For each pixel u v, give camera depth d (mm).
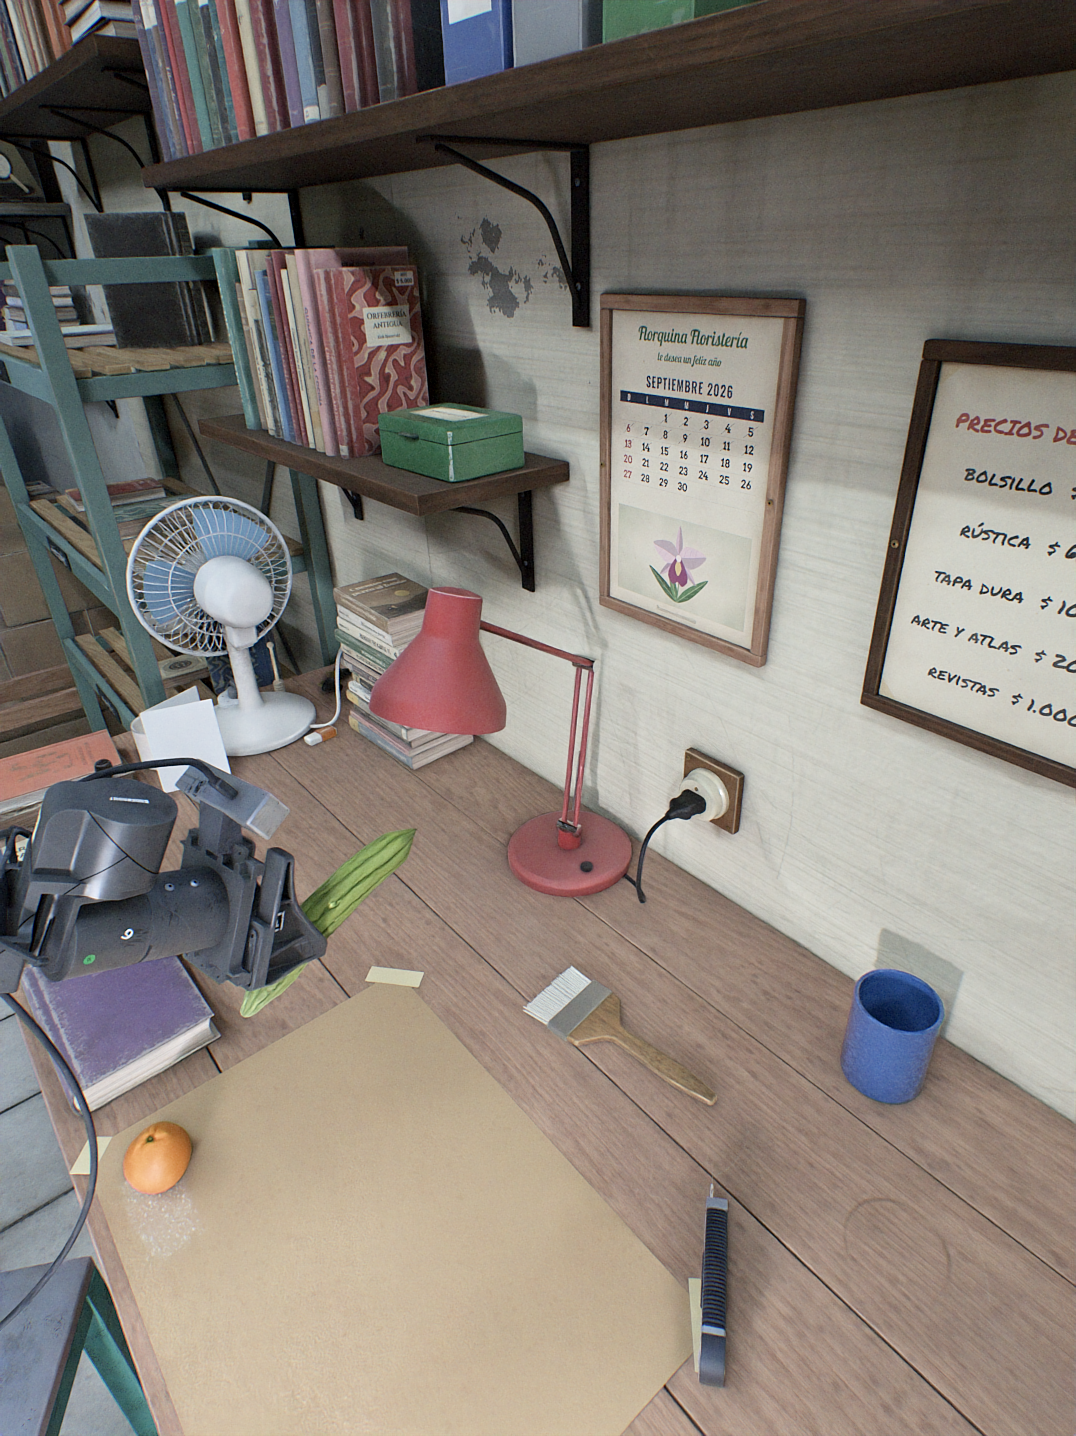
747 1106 831
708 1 501
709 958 1004
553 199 924
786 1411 615
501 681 1358
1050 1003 788
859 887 920
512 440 991
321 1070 878
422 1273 702
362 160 944
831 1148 791
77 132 1905
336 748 1450
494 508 1210
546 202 934
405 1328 666
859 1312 670
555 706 1262
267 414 1237
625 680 1112
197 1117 834
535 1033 915
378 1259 712
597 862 1133
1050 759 699
